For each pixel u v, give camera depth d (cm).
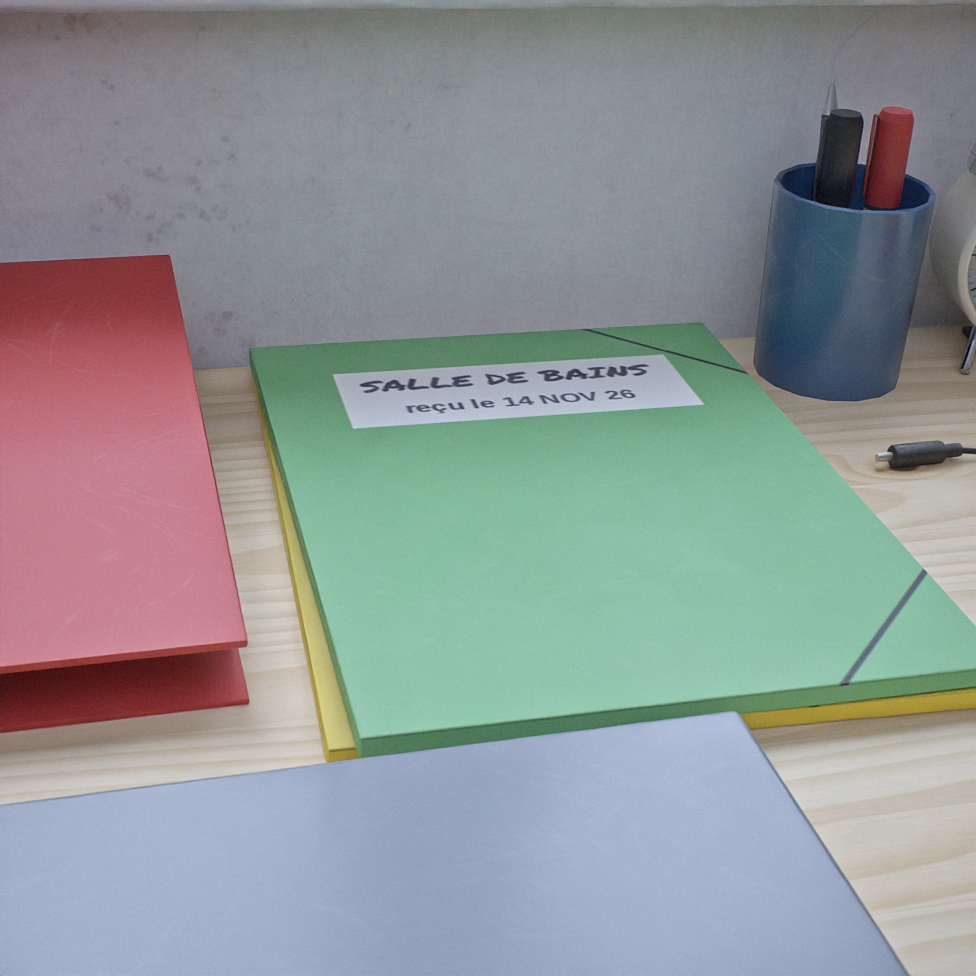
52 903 44.9
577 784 50.4
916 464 75.5
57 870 46.0
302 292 82.7
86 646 55.0
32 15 73.2
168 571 58.5
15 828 47.5
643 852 47.8
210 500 62.1
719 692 56.1
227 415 77.3
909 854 51.8
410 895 45.7
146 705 56.5
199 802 48.9
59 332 71.2
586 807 49.4
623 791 50.2
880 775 55.3
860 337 80.0
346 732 54.6
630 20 79.9
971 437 78.7
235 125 77.8
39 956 43.1
